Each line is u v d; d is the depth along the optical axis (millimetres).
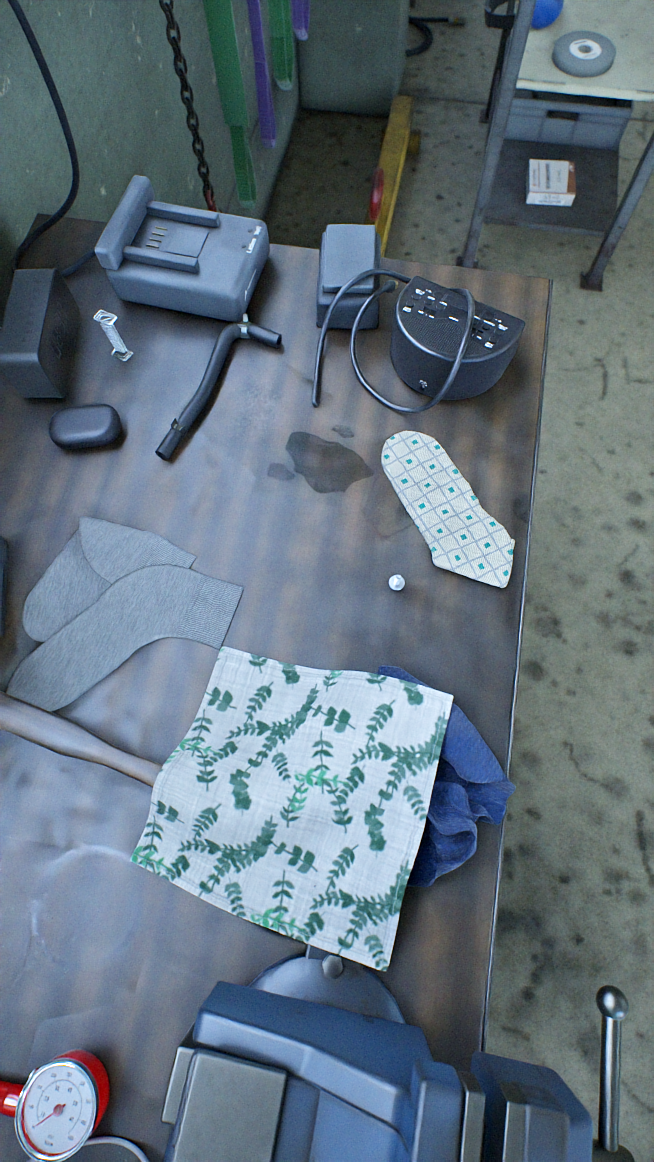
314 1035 402
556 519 1607
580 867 1312
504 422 680
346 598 610
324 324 699
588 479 1647
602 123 1803
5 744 567
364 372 708
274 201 2047
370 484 656
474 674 580
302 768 520
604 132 1824
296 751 531
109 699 579
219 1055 381
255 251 717
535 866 1314
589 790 1367
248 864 522
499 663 583
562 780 1375
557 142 1876
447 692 575
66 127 639
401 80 2230
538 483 1646
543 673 1463
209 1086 373
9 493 661
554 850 1325
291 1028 406
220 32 1241
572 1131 354
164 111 1212
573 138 1856
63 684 583
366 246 701
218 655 591
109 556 625
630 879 1301
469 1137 318
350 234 708
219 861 522
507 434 674
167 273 700
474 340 637
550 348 1805
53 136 894
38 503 656
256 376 710
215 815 503
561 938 1265
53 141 896
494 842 528
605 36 1492
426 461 659
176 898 518
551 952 1257
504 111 1480
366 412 689
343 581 617
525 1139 319
